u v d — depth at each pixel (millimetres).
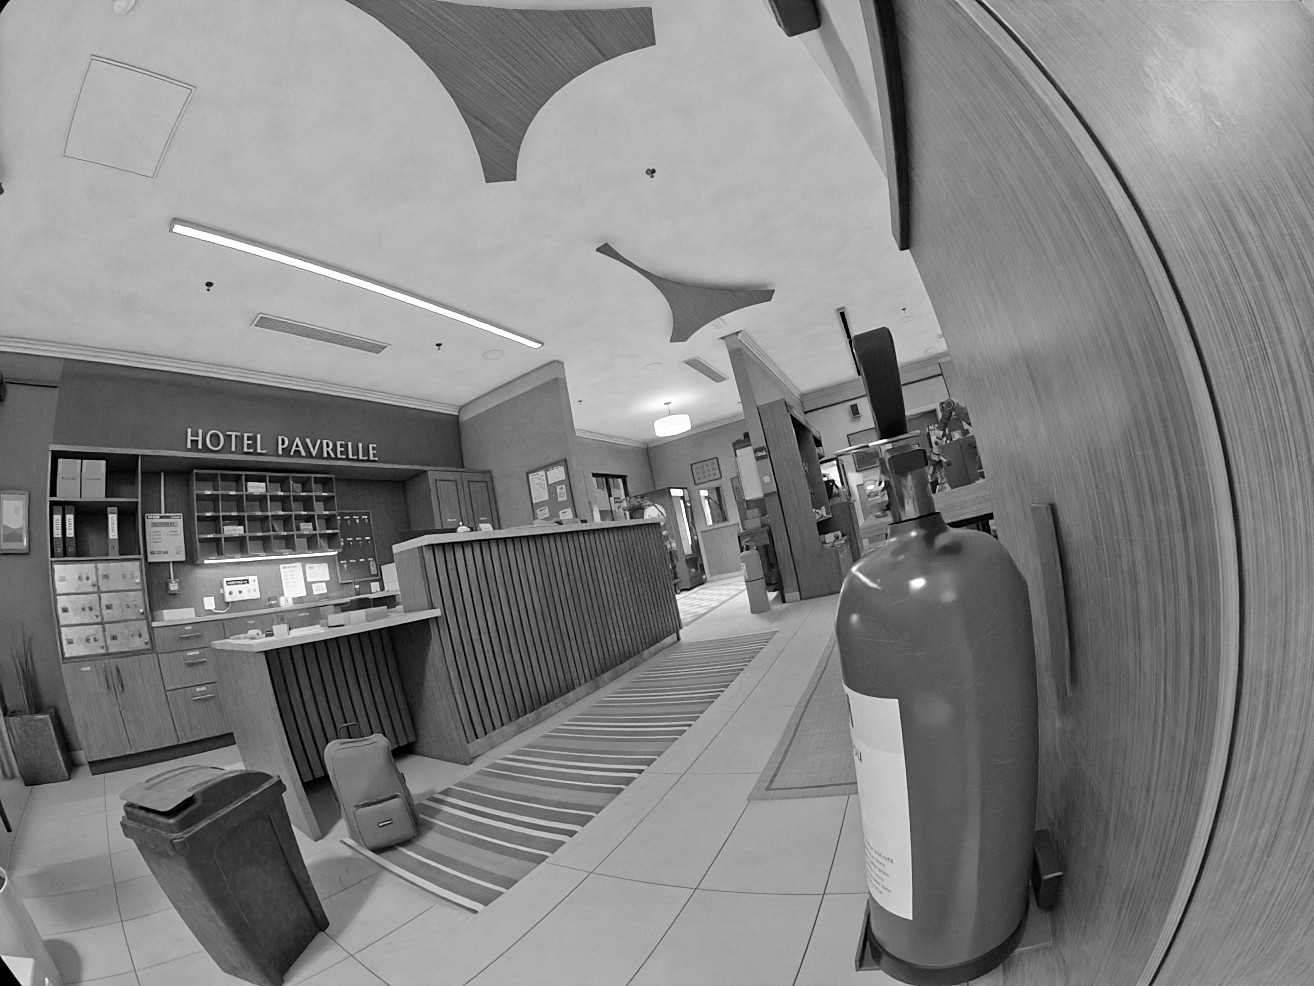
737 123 2179
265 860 635
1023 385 274
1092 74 97
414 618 1896
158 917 425
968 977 204
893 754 266
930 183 311
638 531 3959
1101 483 184
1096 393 169
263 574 3017
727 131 2236
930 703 250
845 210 3142
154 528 2176
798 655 2878
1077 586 237
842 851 936
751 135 2287
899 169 355
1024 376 267
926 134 262
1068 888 204
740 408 8615
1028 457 302
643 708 2481
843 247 3688
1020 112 132
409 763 1986
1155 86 82
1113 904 125
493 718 2163
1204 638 97
